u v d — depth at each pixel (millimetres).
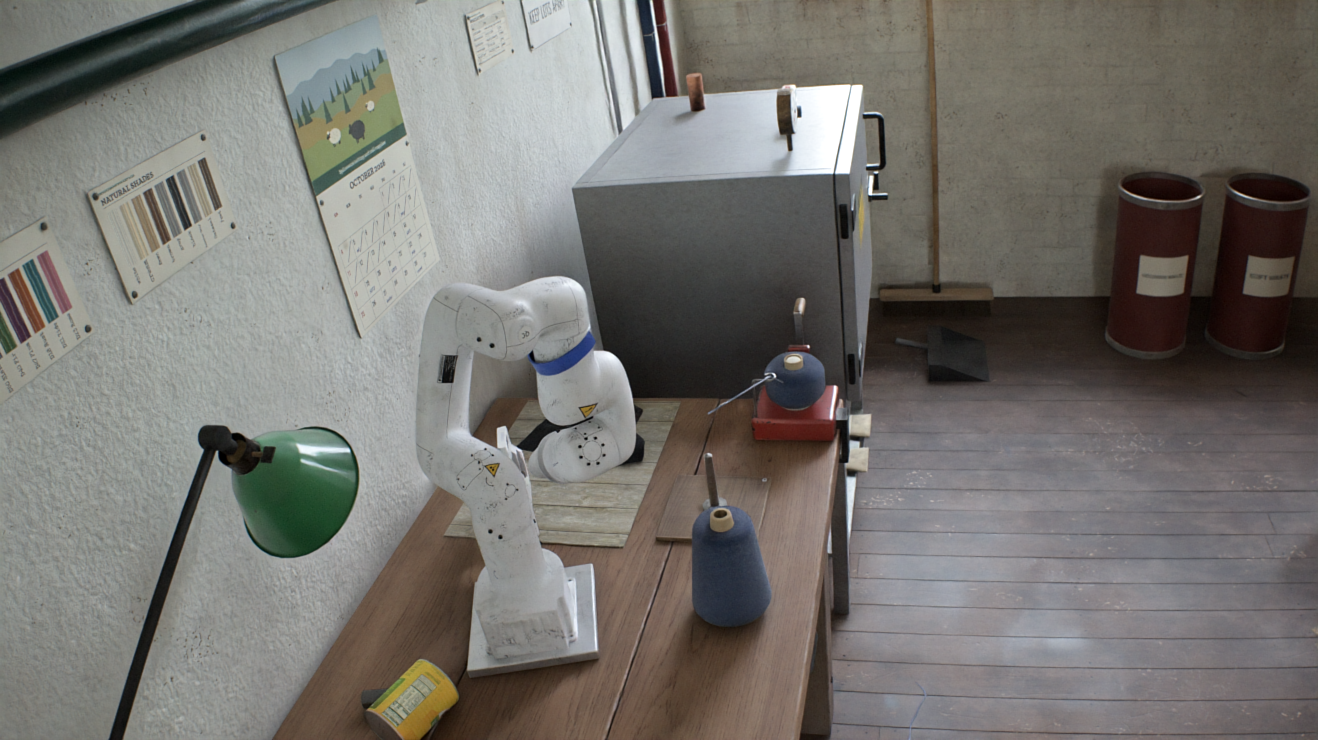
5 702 788
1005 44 3180
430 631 1316
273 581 1221
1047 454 2798
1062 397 3047
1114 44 3071
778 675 1156
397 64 1518
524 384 2059
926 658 2196
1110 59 3104
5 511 805
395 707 1101
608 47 2526
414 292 1598
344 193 1378
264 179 1198
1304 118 3002
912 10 3201
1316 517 2328
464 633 1304
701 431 1663
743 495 1474
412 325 1593
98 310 926
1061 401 3029
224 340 1131
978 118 3357
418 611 1357
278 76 1214
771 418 1584
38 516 845
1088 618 2204
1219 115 3095
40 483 849
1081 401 3010
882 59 3328
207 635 1088
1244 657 1989
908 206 3619
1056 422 2932
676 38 3345
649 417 1723
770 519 1426
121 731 787
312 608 1306
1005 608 2289
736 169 1836
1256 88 3001
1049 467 2743
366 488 1453
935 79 3175
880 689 2139
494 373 1912
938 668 2162
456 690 1157
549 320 1131
